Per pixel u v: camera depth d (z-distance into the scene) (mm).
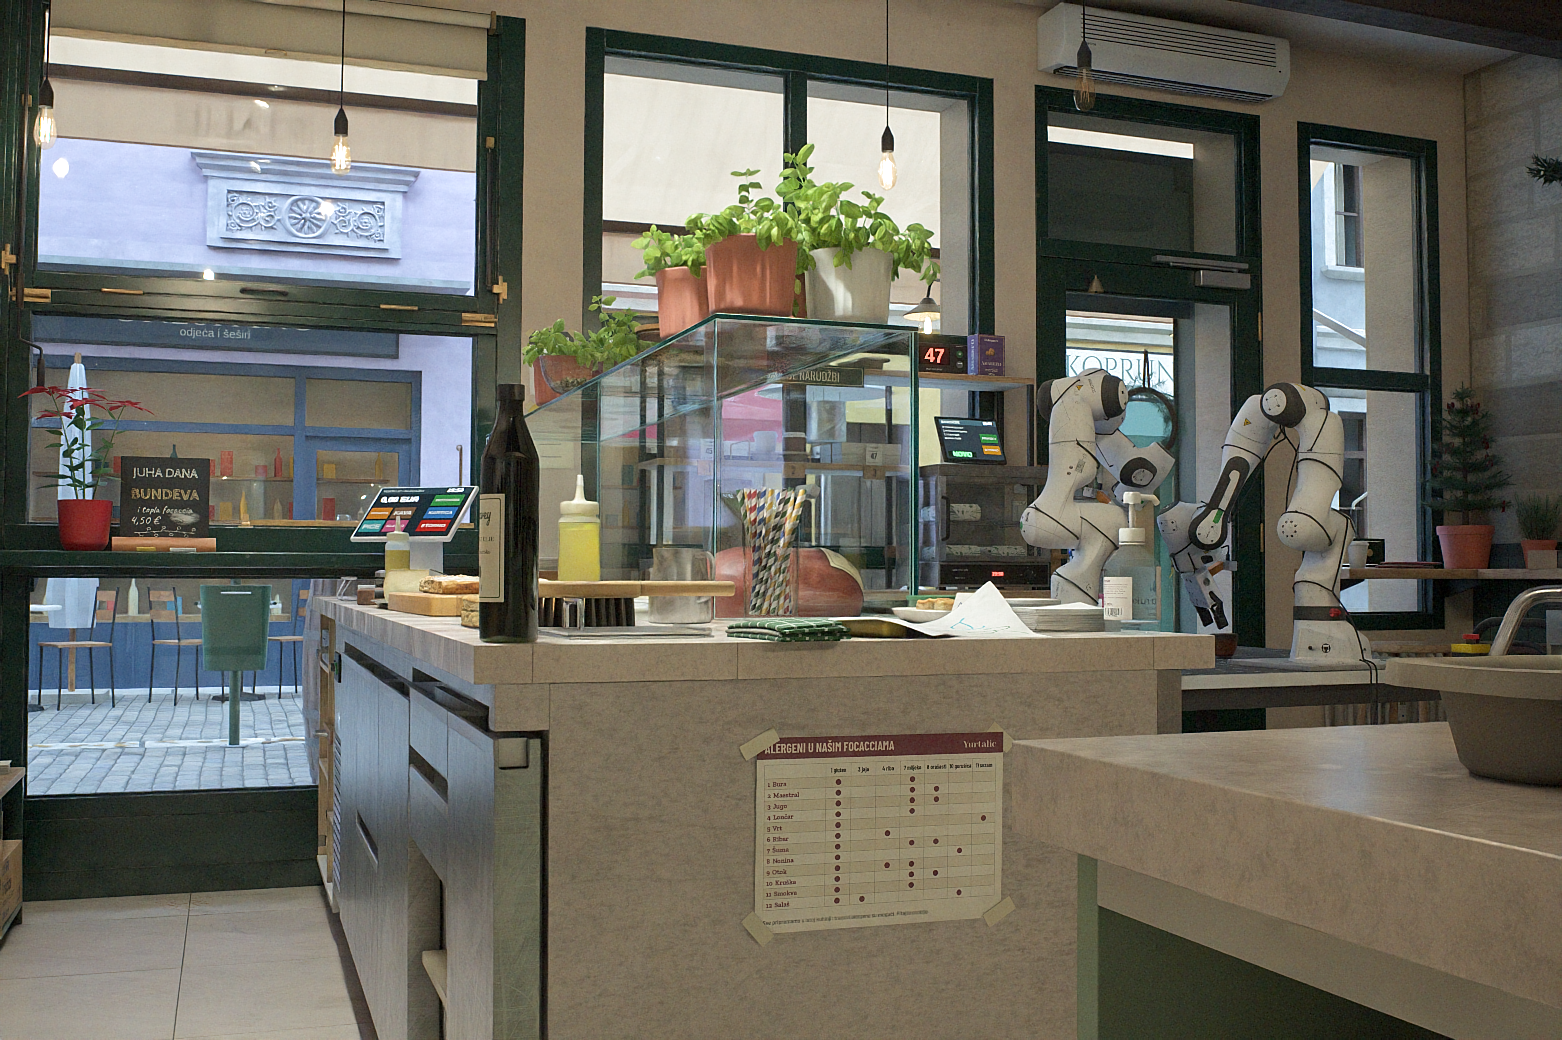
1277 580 5915
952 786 1701
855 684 1665
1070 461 3526
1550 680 488
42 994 3412
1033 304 5576
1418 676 540
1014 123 5573
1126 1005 651
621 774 1572
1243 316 5900
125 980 3544
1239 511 5864
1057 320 5610
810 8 5305
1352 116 6119
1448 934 420
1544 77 5930
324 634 4527
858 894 1657
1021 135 5581
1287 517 3755
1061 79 5648
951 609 2200
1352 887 457
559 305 4964
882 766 1672
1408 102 6224
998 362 5350
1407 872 436
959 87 5499
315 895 4520
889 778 1674
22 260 4293
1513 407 6067
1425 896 429
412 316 4814
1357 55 6117
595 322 5004
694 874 1595
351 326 4738
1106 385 3589
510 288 4910
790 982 1629
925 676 1695
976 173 5525
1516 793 497
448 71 4830
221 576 4612
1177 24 5596
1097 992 647
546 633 1769
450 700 2094
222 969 3657
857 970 1656
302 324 4695
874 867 1665
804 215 2487
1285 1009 680
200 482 4506
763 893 1619
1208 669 3686
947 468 5012
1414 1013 472
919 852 1684
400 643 2173
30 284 4431
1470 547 5916
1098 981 647
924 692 1694
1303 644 3771
